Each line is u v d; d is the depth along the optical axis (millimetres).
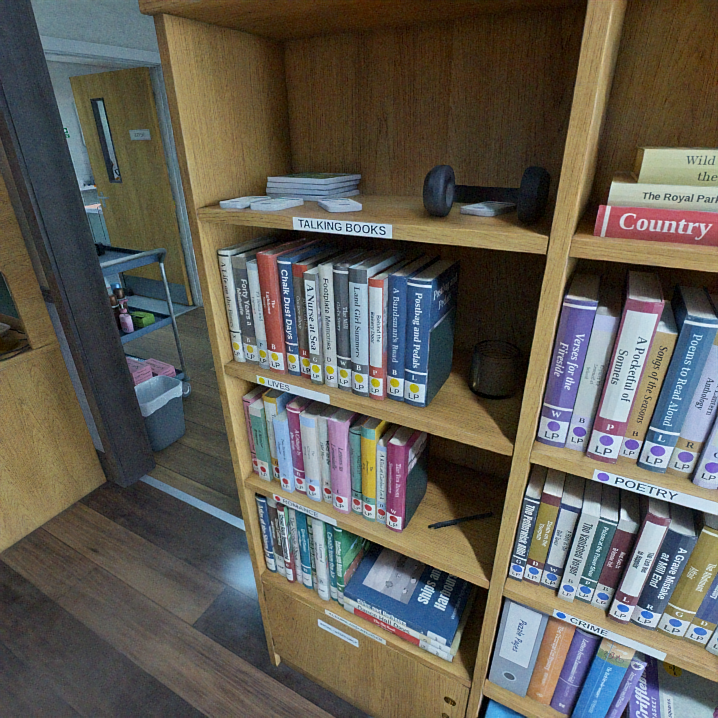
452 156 821
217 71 761
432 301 690
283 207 756
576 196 500
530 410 632
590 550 723
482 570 833
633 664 763
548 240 535
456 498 999
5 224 1598
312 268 776
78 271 1738
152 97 3623
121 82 3679
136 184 4080
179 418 2450
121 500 2070
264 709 1301
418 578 1109
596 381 605
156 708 1304
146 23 3319
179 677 1381
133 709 1301
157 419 2312
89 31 2987
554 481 738
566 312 583
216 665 1413
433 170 628
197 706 1309
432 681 1028
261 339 875
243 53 802
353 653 1146
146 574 1715
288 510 1078
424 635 1005
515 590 795
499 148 779
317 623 1170
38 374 1805
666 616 701
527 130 747
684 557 645
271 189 875
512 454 680
